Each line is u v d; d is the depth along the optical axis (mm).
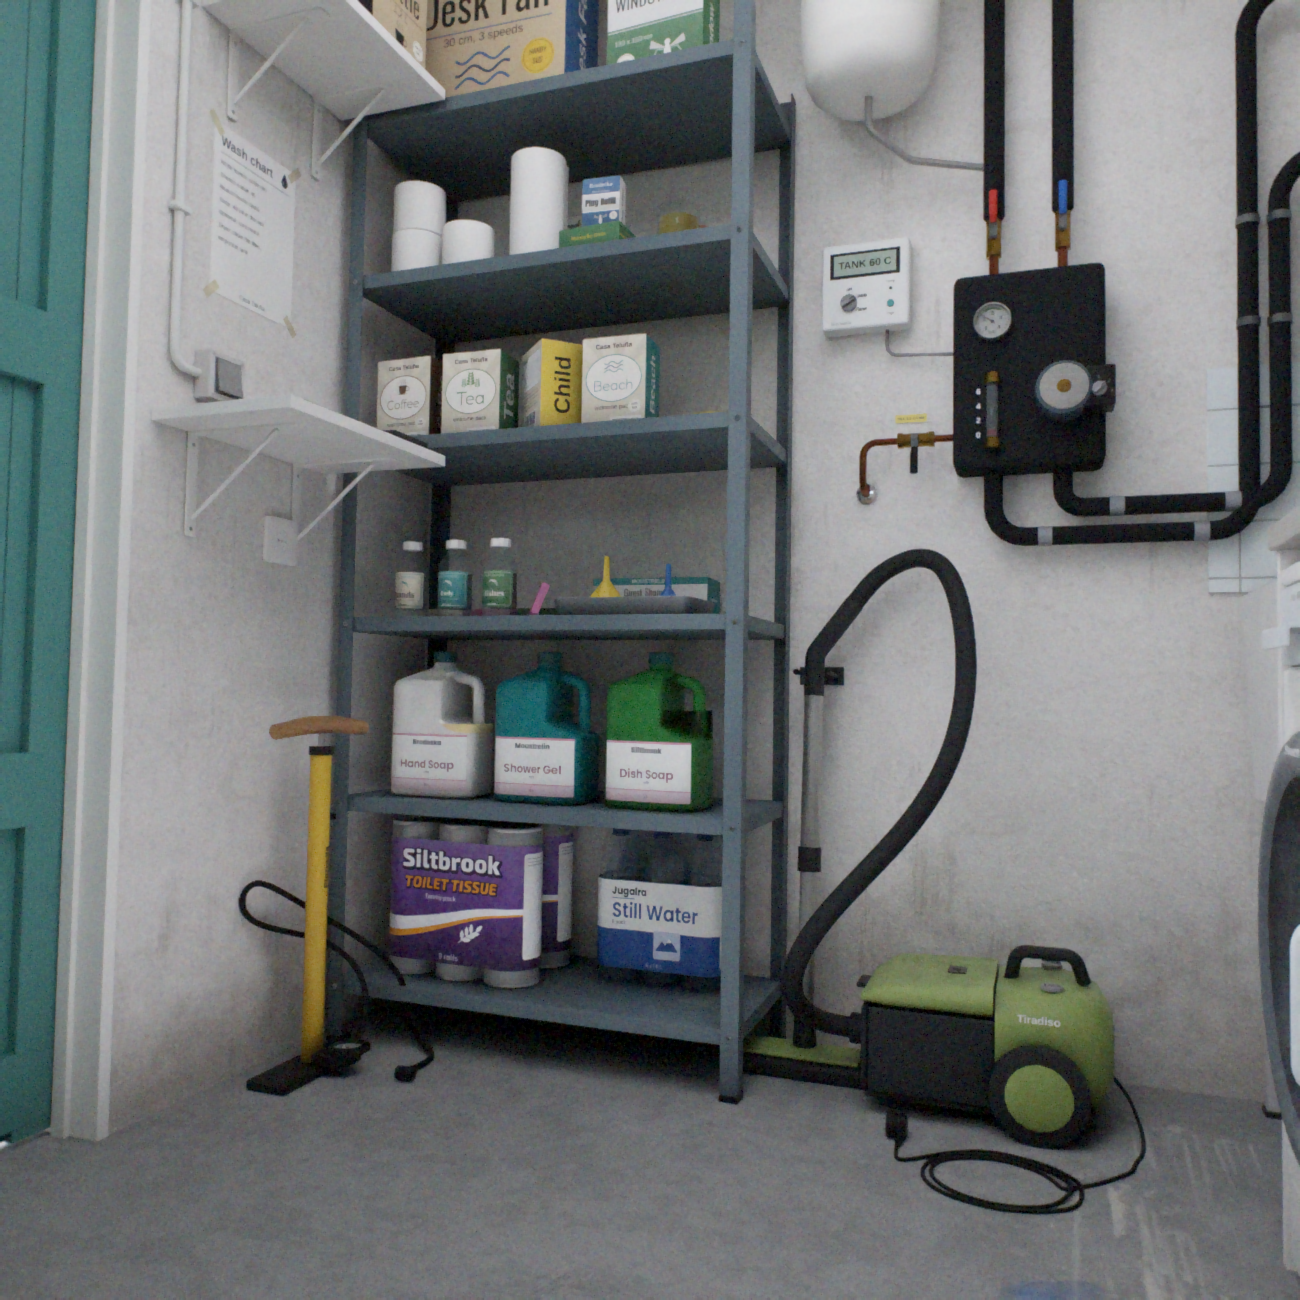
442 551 2426
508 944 2006
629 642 2267
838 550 2121
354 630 2084
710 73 1927
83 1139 1596
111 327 1654
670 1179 1498
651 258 1942
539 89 1998
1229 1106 1800
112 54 1680
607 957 2067
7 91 1560
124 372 1640
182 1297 1191
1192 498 1853
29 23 1595
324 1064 1858
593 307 2196
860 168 2142
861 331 2102
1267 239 1883
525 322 2293
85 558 1635
